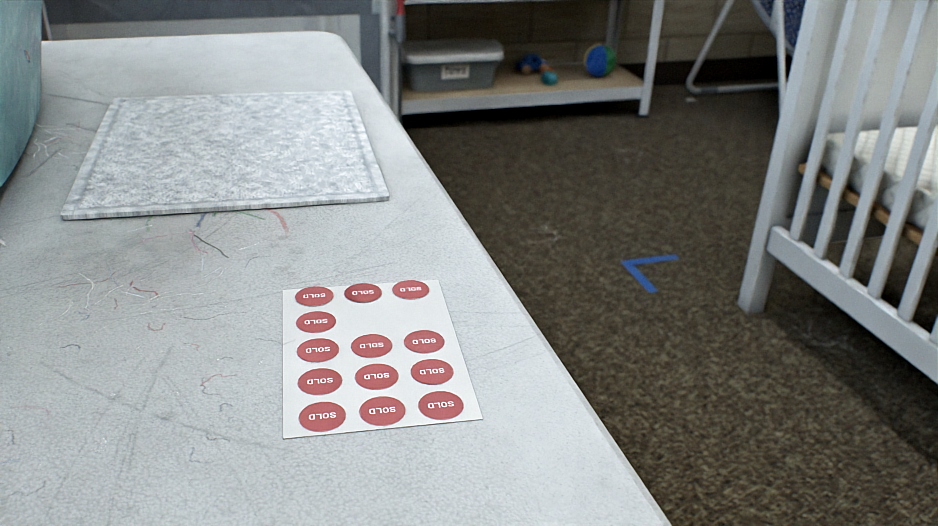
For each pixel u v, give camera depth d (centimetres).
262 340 50.8
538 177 263.0
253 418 44.5
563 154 280.9
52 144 77.1
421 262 60.0
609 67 315.3
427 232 64.1
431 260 60.3
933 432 160.7
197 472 40.8
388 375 48.0
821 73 171.5
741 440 156.7
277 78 97.2
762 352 182.4
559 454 42.8
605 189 256.6
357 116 85.4
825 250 171.0
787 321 193.8
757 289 193.1
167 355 49.1
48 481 39.9
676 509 140.8
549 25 326.9
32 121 76.6
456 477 41.1
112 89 91.6
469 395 46.7
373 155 76.3
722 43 353.4
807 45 166.3
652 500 40.5
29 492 39.3
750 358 180.3
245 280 56.9
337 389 46.8
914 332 149.5
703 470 149.3
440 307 54.7
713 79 360.1
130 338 50.5
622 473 41.8
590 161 276.3
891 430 160.8
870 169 156.0
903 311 152.2
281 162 74.0
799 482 147.5
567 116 315.1
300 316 53.1
